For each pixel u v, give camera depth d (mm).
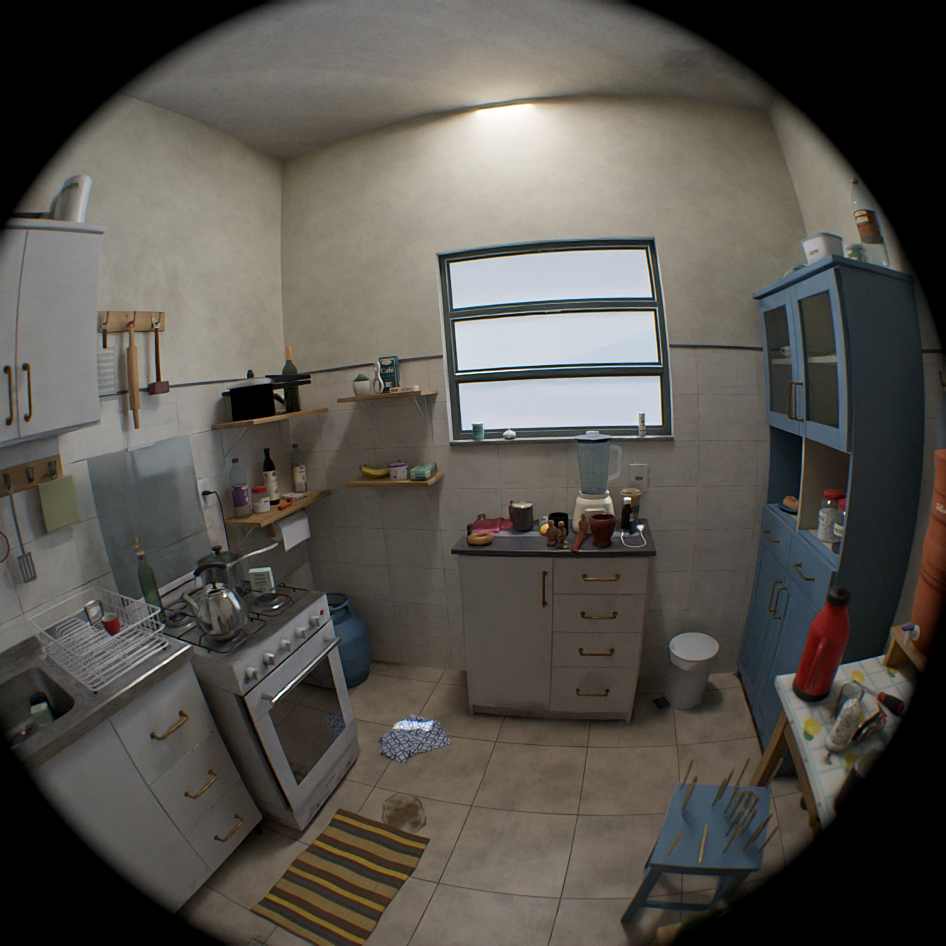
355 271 2112
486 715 2008
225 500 1922
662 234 1659
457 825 1344
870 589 961
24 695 760
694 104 1394
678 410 1820
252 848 1159
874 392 863
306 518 2234
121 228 1202
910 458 842
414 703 2141
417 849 1222
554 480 2053
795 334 1226
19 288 664
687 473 1862
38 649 917
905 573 897
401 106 1697
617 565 1649
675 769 1428
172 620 1297
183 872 802
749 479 1771
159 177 1306
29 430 768
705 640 1800
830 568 1035
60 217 778
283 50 1060
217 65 1019
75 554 1147
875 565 945
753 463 1751
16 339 691
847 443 938
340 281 2146
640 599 1647
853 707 524
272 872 1059
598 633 1726
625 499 1816
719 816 766
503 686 1905
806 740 613
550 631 1785
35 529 989
